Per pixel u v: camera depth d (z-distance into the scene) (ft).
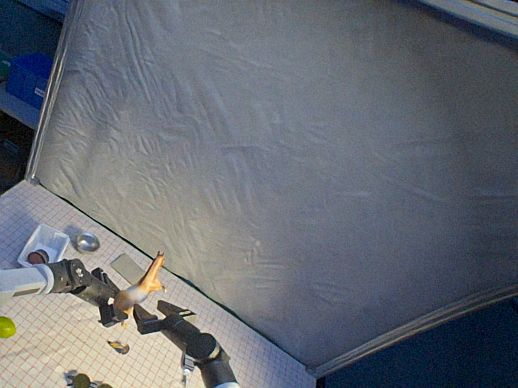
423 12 2.042
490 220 2.435
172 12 2.699
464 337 5.116
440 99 2.220
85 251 3.961
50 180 4.454
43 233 3.845
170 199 3.788
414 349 5.740
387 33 2.161
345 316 3.465
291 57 2.477
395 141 2.463
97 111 3.601
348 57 2.325
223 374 1.925
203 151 3.285
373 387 6.032
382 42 2.194
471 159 2.314
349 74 2.374
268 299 3.871
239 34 2.560
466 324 5.213
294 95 2.630
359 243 3.018
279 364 3.977
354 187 2.786
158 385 3.317
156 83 3.134
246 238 3.593
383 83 2.298
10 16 6.344
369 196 2.746
